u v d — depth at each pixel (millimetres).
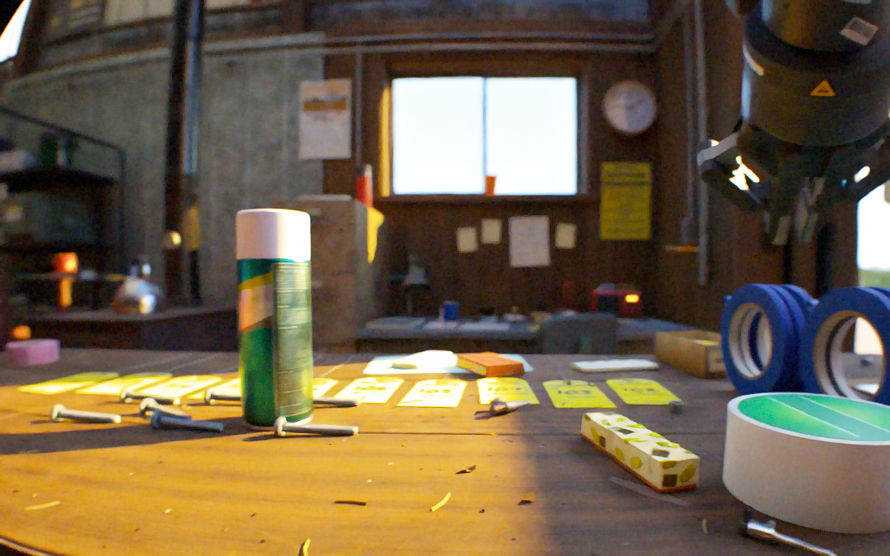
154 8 2834
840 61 175
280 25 2819
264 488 275
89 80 2683
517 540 223
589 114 2609
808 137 207
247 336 381
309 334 410
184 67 1928
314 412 443
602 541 220
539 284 2684
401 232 2688
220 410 443
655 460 273
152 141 2696
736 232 1785
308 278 408
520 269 2681
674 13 2278
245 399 388
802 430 230
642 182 2630
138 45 2812
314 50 2636
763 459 240
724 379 583
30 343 676
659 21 2582
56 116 2703
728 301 528
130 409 433
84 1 2798
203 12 1972
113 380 552
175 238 1945
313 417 427
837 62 175
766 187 292
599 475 298
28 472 267
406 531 231
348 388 537
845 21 158
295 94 2655
